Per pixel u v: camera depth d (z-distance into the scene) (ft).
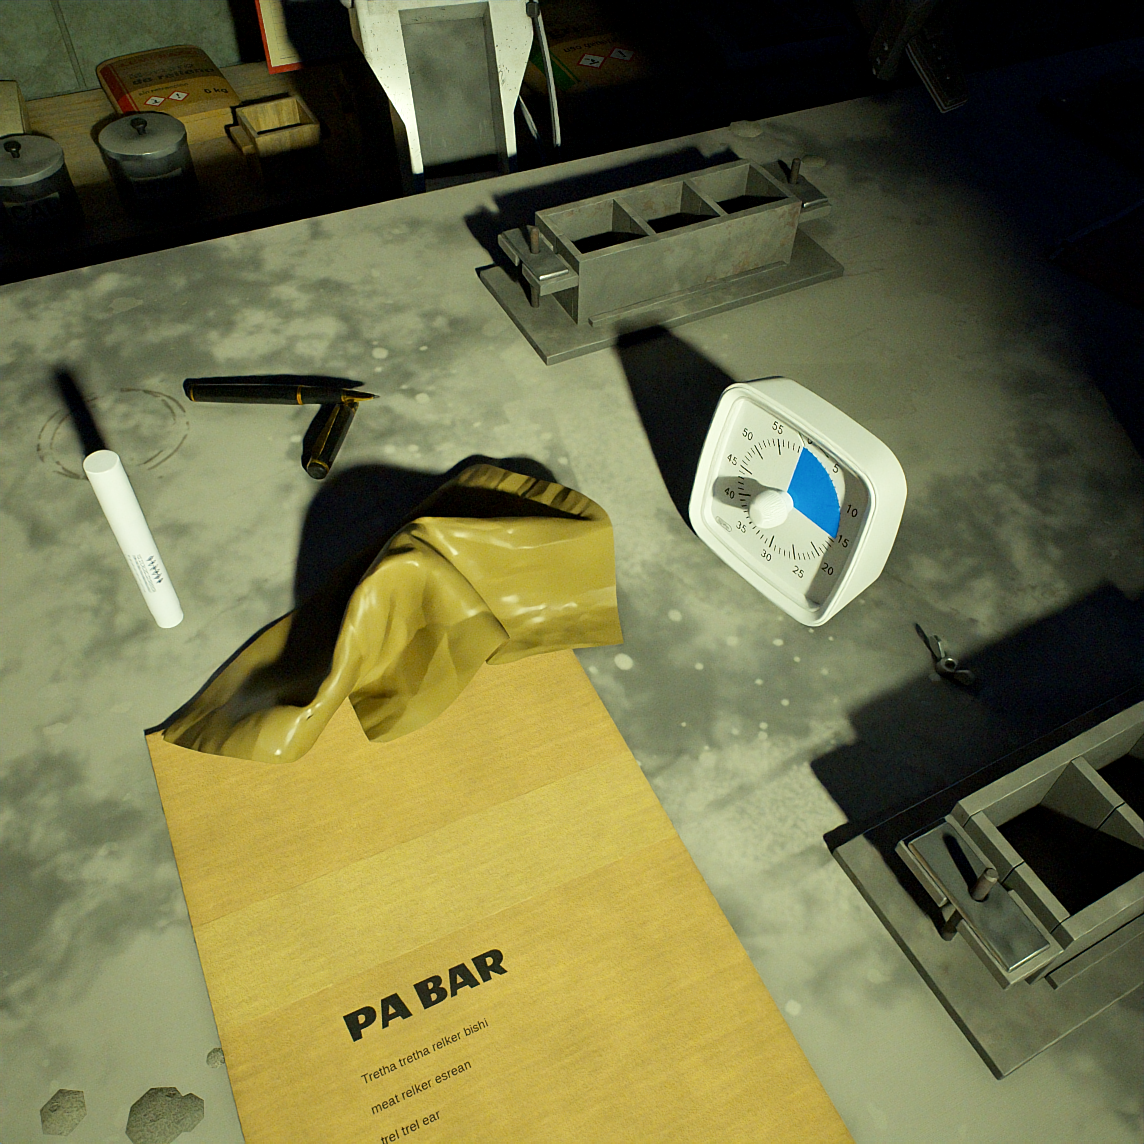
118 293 2.453
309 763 1.656
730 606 1.899
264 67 7.307
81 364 2.286
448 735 1.695
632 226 2.378
